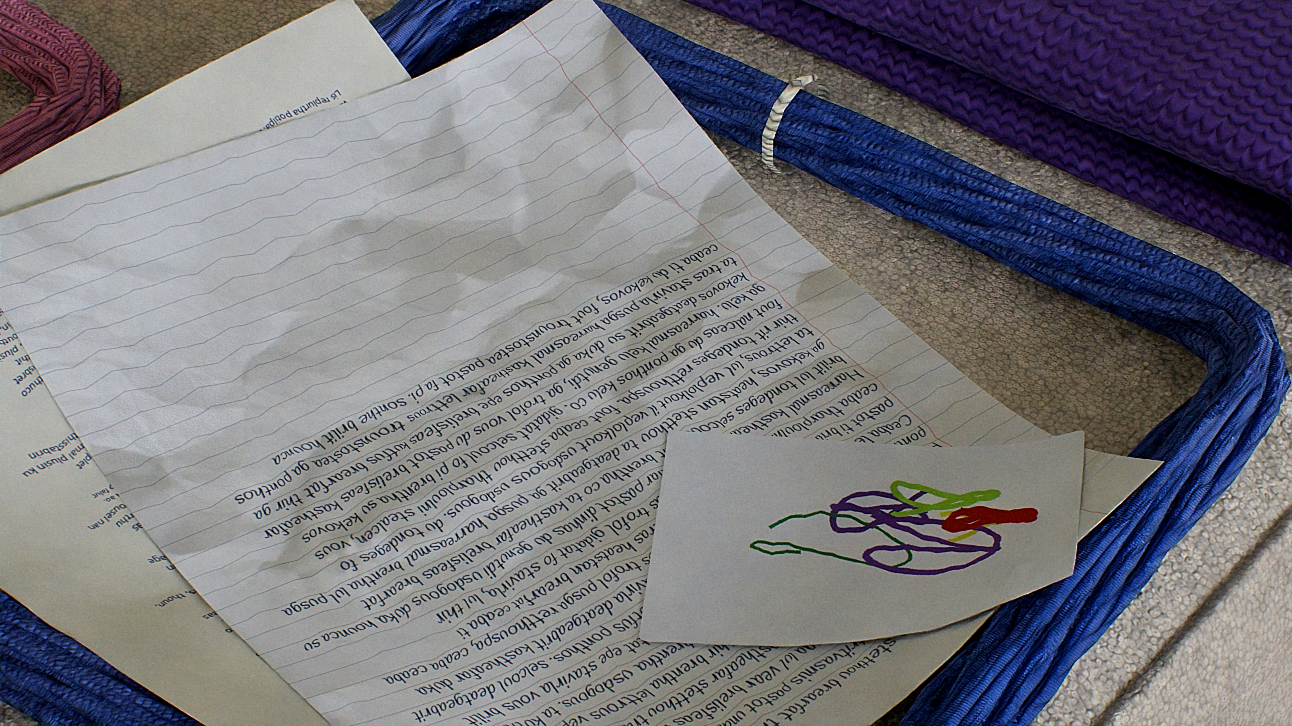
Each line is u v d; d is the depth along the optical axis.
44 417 0.813
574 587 0.784
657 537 0.795
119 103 0.917
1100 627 0.763
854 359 0.846
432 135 0.905
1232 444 0.802
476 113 0.912
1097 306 0.858
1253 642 0.809
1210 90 0.853
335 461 0.817
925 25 0.901
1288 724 0.855
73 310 0.833
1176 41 0.867
